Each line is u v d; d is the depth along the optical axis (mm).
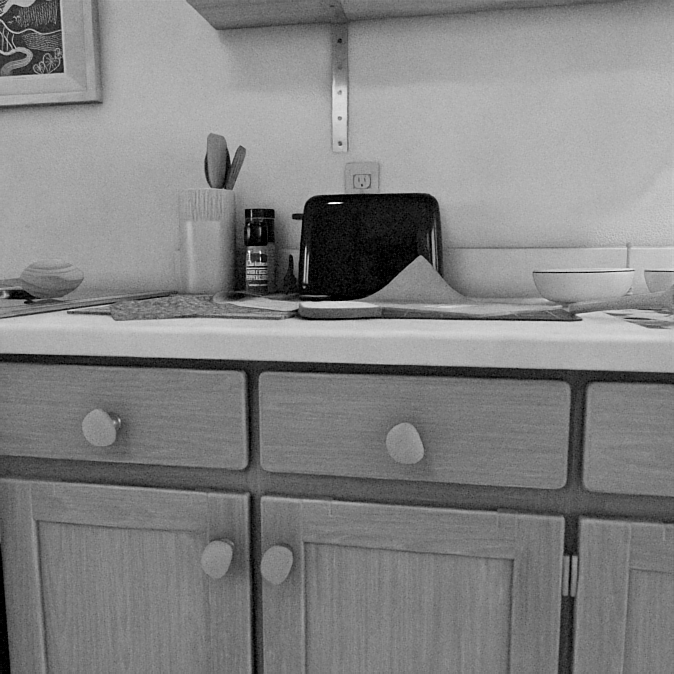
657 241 1215
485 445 704
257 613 806
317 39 1283
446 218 1282
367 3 1180
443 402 707
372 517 740
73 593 839
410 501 750
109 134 1391
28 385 801
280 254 1332
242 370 756
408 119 1270
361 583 762
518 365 667
